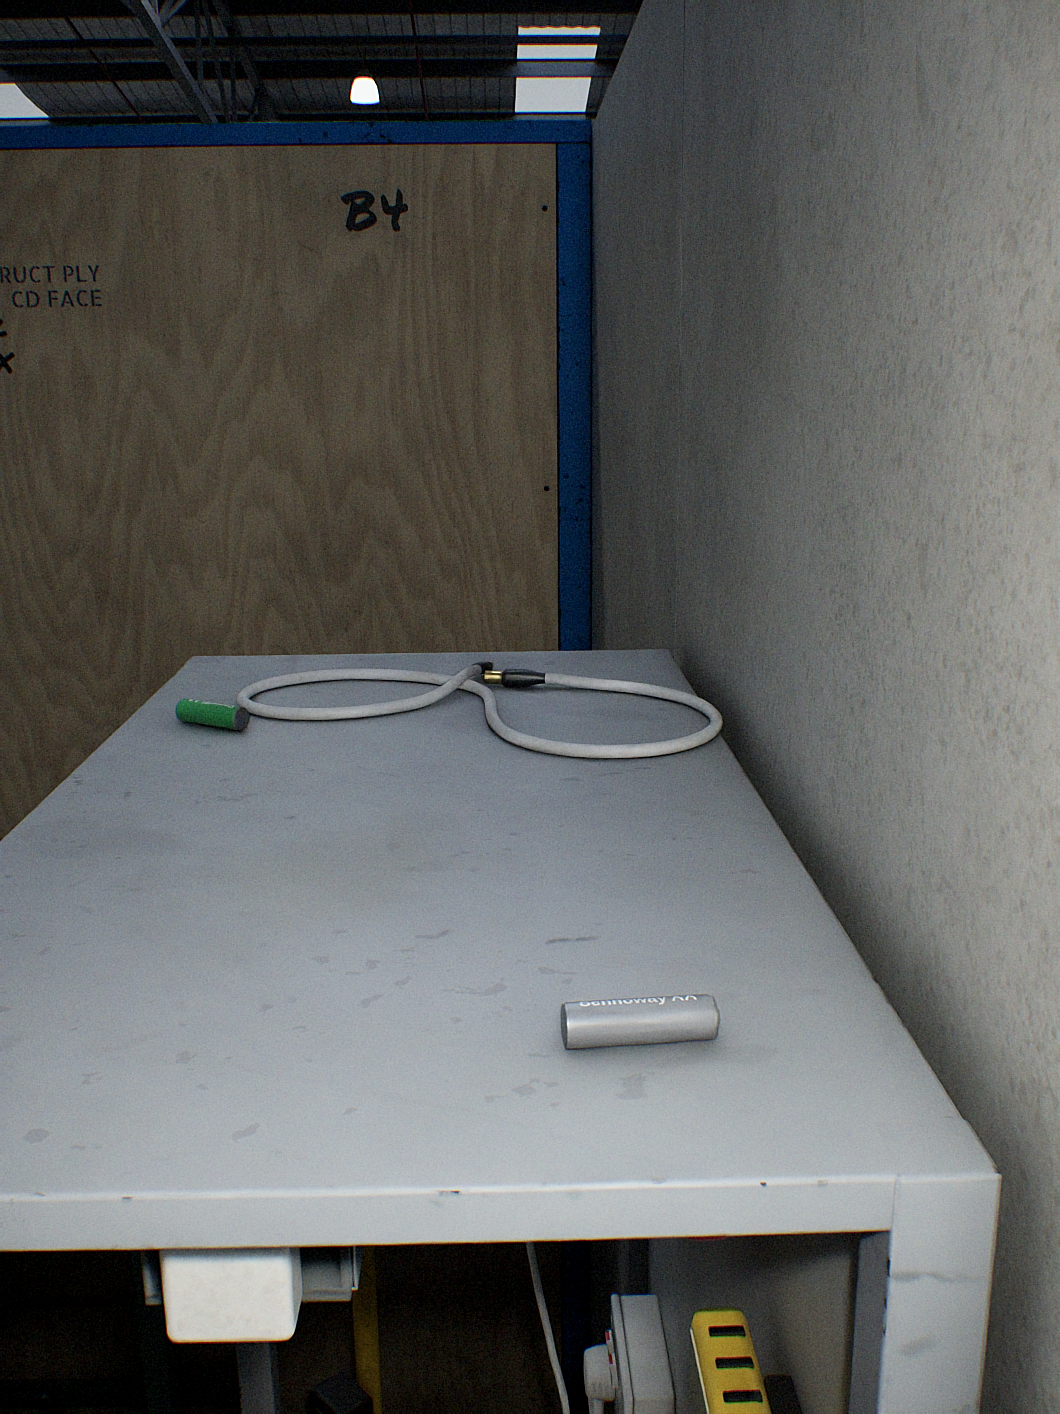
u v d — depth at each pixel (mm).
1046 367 358
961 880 432
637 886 573
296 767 751
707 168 912
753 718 783
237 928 533
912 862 484
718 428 887
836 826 593
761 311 739
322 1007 466
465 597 2083
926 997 470
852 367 554
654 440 1242
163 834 643
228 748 790
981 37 399
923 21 453
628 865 597
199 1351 2390
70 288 1959
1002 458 391
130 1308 2365
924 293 459
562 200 1949
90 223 1938
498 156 1933
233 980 487
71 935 527
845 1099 403
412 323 1985
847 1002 465
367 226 1950
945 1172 365
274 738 811
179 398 2000
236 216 1942
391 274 1968
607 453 1758
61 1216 360
